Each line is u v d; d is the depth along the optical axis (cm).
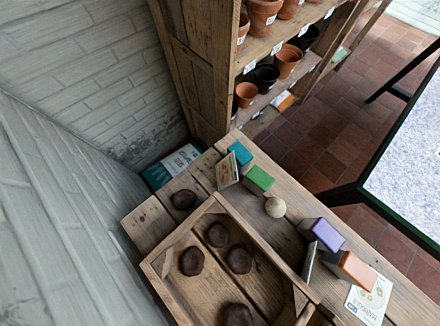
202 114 86.2
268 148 135.6
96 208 42.8
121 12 53.4
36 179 32.8
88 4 47.1
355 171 130.0
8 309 16.6
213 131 90.9
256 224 43.8
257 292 36.7
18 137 37.3
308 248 40.0
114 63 62.0
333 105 156.6
